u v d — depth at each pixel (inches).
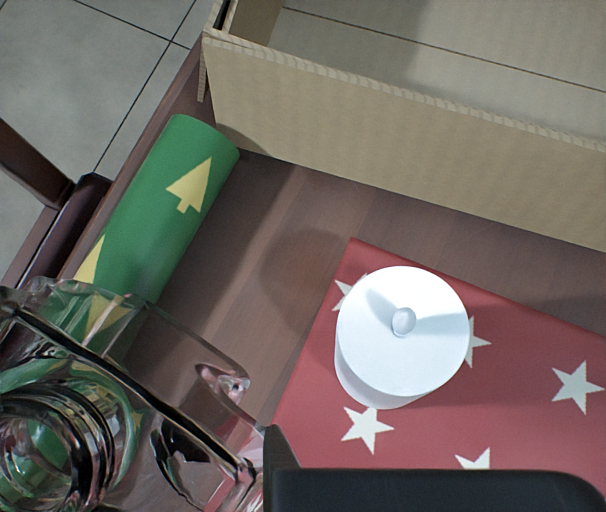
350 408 13.77
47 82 49.52
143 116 48.54
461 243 14.50
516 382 13.75
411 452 13.52
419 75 15.33
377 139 12.82
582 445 13.40
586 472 13.28
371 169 13.82
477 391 13.75
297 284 14.44
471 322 14.08
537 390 13.70
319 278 14.45
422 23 15.64
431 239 14.55
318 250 14.60
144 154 15.30
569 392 13.65
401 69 15.39
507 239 14.48
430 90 15.23
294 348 14.12
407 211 14.72
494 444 13.49
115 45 50.01
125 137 48.21
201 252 14.70
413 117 11.88
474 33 15.53
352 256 14.52
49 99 49.18
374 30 15.67
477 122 11.45
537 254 14.38
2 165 24.78
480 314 14.12
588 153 11.25
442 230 14.59
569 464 13.33
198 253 14.70
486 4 15.69
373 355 10.00
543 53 15.33
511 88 15.16
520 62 15.30
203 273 14.59
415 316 9.14
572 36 15.40
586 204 12.53
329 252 14.58
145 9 50.62
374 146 13.06
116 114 48.67
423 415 13.68
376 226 14.67
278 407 13.84
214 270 14.59
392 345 10.02
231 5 12.44
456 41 15.50
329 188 14.92
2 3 51.27
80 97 49.11
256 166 15.12
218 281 14.53
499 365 13.85
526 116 14.99
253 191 14.98
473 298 14.20
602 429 13.45
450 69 15.34
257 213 14.86
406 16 15.70
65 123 48.67
